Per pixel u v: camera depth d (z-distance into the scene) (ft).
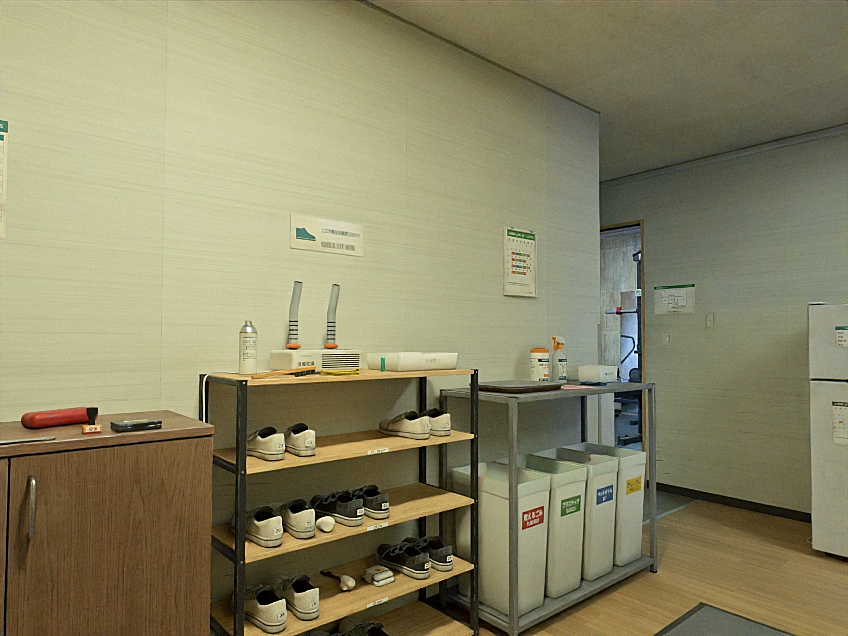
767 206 11.838
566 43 7.949
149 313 5.292
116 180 5.136
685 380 13.070
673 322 13.319
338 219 6.669
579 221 9.891
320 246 6.493
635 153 12.618
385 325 7.083
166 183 5.418
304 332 6.342
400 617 6.830
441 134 7.785
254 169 6.001
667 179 13.515
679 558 9.297
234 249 5.839
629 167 13.642
